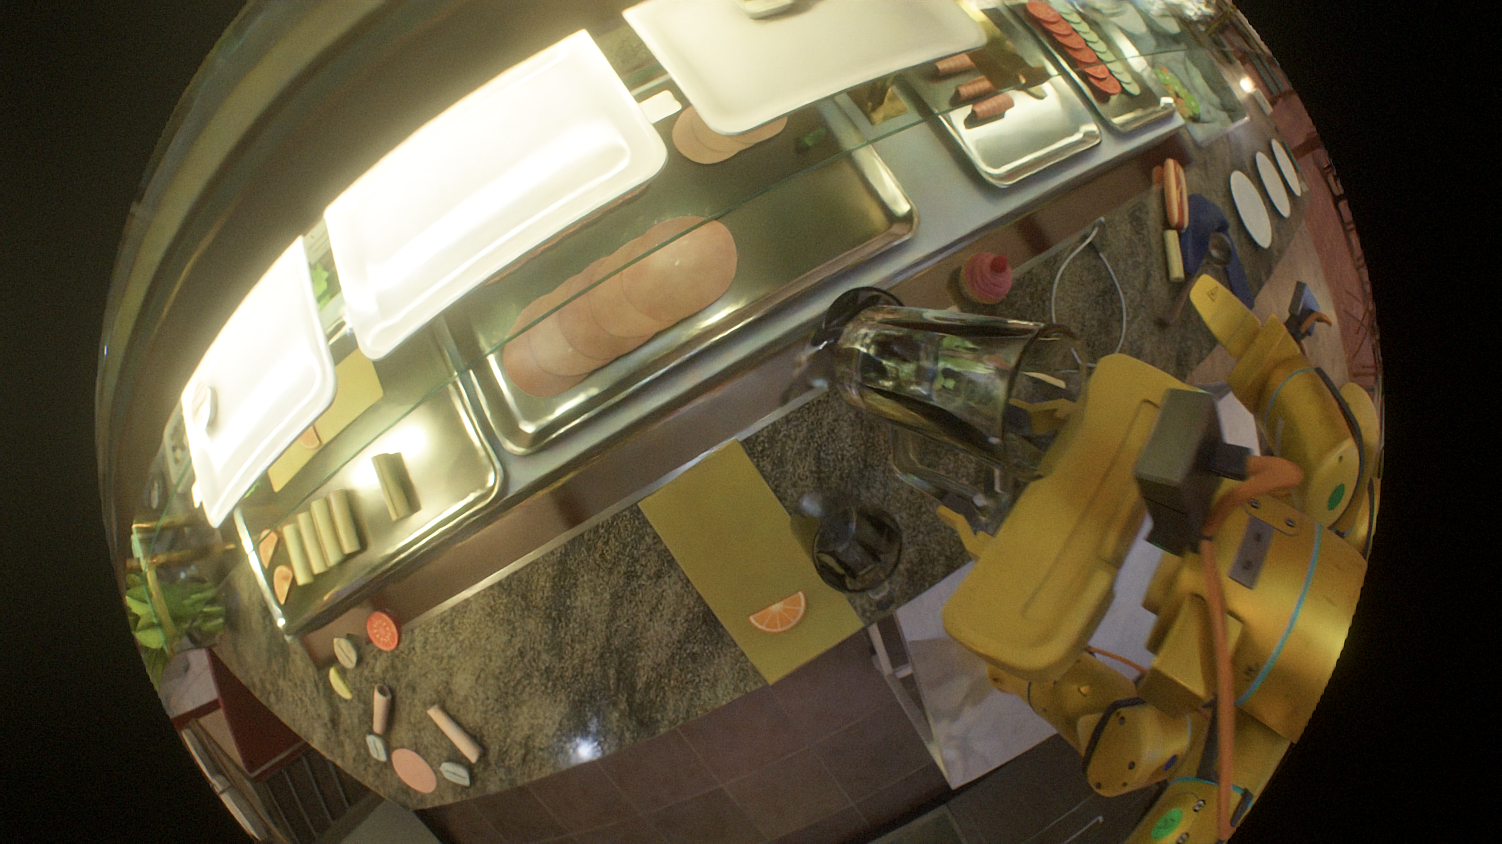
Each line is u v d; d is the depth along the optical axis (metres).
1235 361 1.507
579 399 0.543
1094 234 0.593
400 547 0.536
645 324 0.541
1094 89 0.562
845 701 1.465
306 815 0.765
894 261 0.551
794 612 0.578
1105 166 0.593
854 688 1.466
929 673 0.770
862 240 0.550
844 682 1.467
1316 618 0.086
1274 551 0.123
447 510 0.539
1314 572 0.098
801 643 0.582
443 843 1.370
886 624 1.474
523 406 0.543
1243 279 0.597
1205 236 0.574
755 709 1.464
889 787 1.451
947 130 0.557
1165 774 0.349
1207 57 0.634
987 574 0.244
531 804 1.444
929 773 1.453
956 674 0.769
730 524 0.588
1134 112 0.561
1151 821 0.140
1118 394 0.248
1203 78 0.709
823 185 0.552
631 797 1.449
